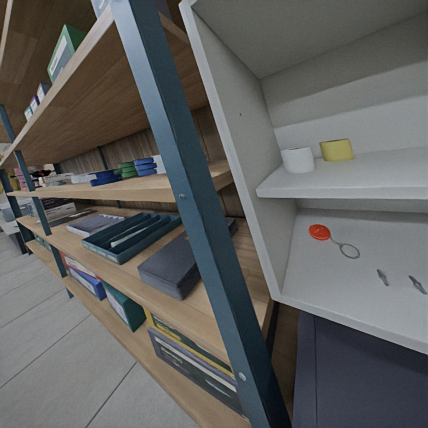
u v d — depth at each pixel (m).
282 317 0.365
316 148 0.358
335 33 0.260
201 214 0.148
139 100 0.359
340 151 0.265
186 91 0.356
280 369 0.283
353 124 0.317
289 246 0.263
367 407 0.135
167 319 0.228
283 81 0.365
